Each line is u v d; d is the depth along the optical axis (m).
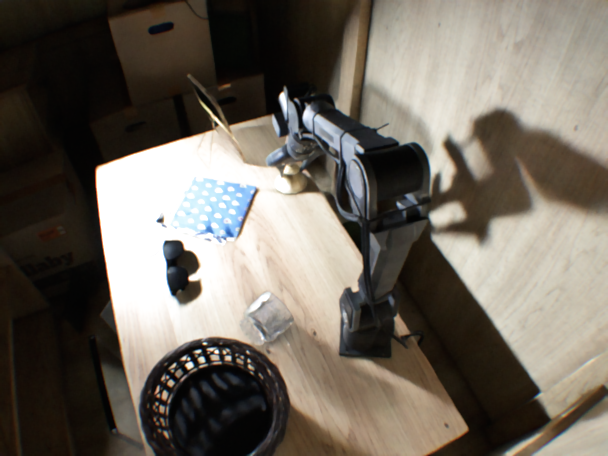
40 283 1.213
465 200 0.902
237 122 1.634
